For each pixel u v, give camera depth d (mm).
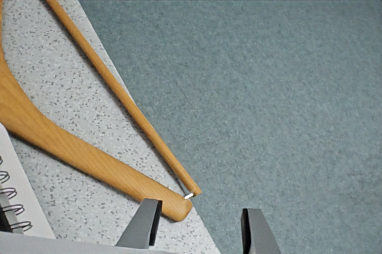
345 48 2153
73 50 616
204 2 1965
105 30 1745
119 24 1777
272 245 201
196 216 584
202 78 1808
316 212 1749
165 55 1792
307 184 1784
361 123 2003
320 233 1720
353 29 2229
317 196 1779
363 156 1935
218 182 1660
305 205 1745
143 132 604
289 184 1756
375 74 2157
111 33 1749
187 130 1698
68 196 540
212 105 1776
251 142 1771
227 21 1966
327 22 2181
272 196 1712
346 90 2048
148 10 1849
